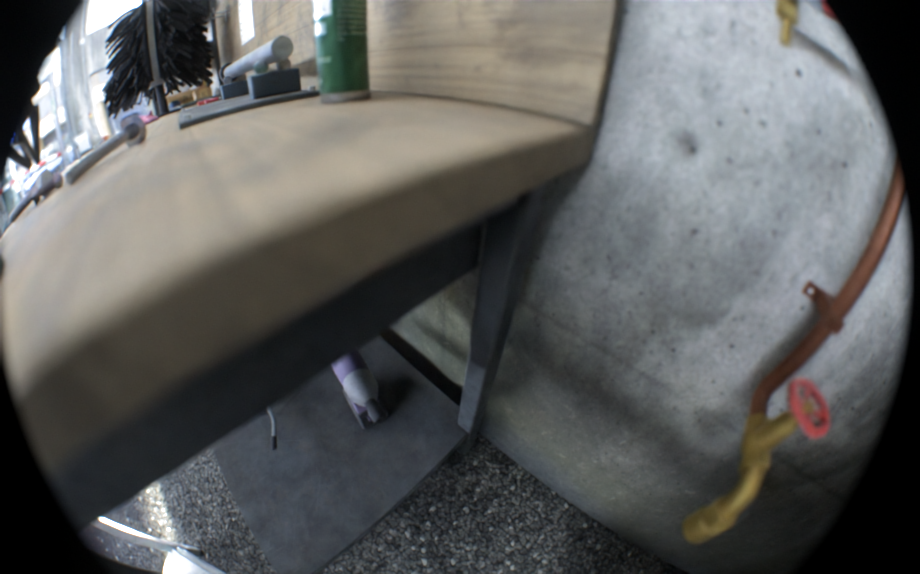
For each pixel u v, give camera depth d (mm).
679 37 163
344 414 662
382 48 352
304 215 81
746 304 217
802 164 133
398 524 618
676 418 329
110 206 88
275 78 381
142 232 68
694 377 289
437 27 281
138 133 236
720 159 190
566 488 637
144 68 569
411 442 621
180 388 95
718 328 249
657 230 263
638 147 240
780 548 187
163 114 809
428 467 577
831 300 133
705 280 244
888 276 74
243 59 424
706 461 308
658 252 271
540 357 483
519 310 467
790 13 63
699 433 306
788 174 147
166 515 462
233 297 73
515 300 377
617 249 305
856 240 106
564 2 186
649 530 469
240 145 149
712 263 232
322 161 114
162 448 124
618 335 352
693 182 217
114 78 519
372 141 141
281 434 596
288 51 335
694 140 200
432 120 195
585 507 618
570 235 342
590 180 292
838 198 113
